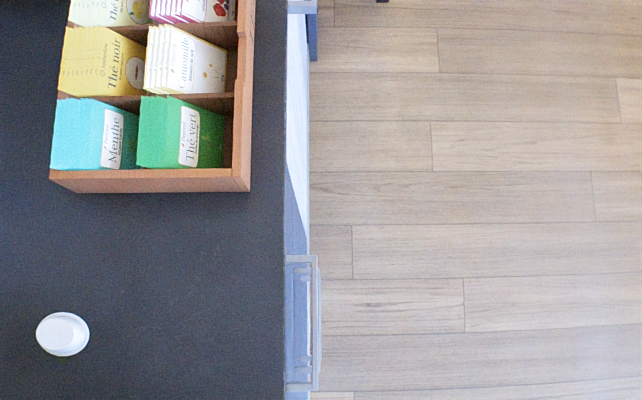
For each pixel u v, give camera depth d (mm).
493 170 1463
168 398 527
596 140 1480
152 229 558
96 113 512
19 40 599
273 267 552
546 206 1445
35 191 565
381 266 1415
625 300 1397
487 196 1449
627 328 1383
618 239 1428
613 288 1403
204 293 546
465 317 1390
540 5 1558
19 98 585
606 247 1424
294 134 821
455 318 1390
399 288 1404
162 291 546
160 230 558
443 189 1453
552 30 1543
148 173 503
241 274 550
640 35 1544
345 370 1365
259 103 584
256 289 547
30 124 579
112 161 523
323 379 1361
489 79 1512
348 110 1492
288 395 633
